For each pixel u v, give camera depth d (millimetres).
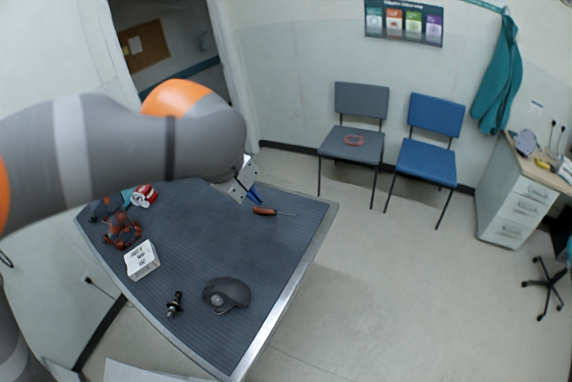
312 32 1382
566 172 627
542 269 968
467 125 1282
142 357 1048
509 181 956
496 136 1180
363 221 1636
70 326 872
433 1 816
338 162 2157
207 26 2546
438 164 1303
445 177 1212
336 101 1638
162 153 221
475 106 1087
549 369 421
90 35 649
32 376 83
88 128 155
